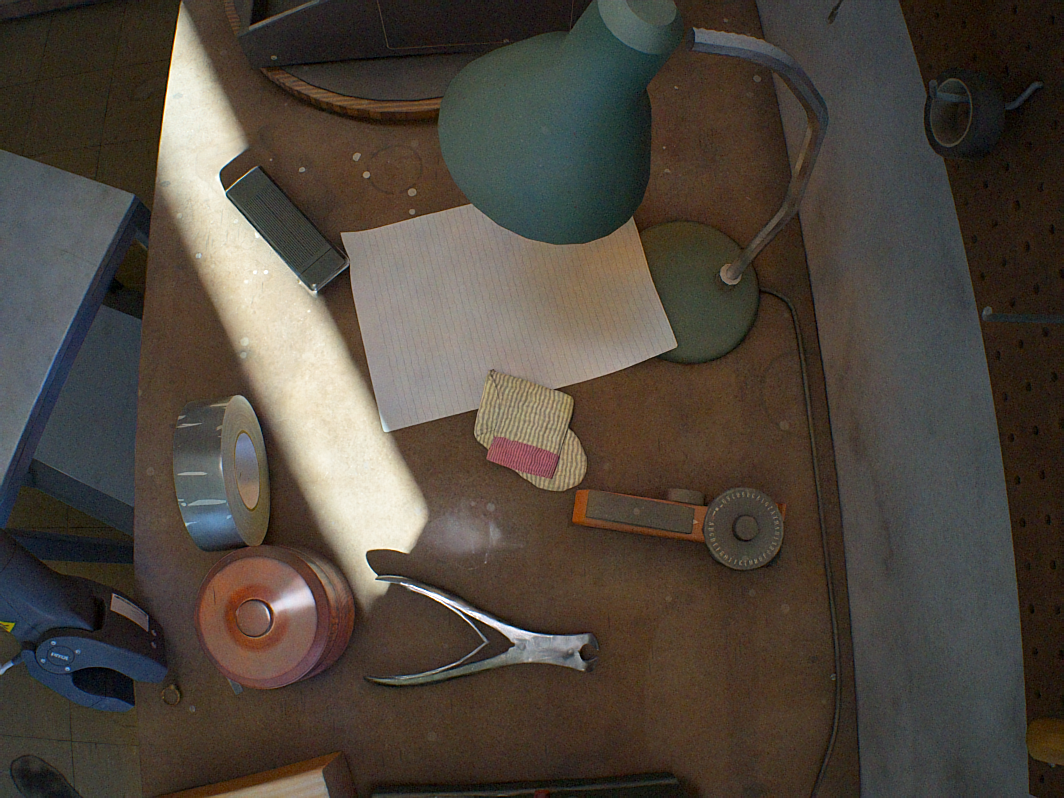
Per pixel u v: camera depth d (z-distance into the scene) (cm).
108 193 88.5
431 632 73.4
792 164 84.1
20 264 86.6
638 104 43.6
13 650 153.2
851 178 69.5
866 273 68.2
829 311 77.2
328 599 65.7
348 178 83.5
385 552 75.0
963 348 53.0
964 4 44.1
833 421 77.6
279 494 76.1
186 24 88.3
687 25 88.1
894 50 58.5
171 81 86.4
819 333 80.1
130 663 63.5
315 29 75.7
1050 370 39.8
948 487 55.7
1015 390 43.3
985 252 45.6
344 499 76.1
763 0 87.3
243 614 63.2
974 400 51.8
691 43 40.1
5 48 187.0
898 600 64.0
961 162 47.3
